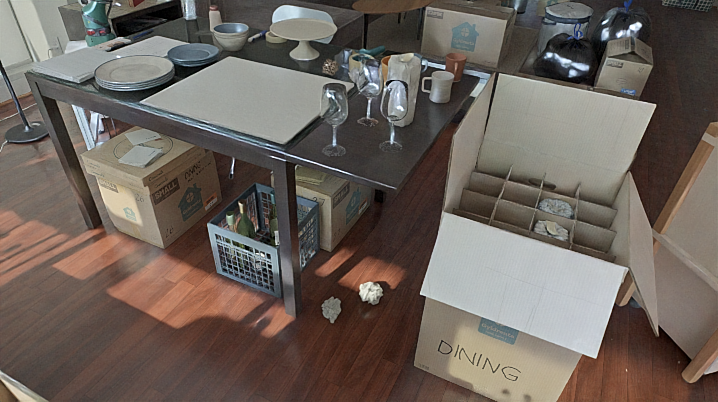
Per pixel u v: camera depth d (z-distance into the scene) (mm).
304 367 1682
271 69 1854
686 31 5200
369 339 1789
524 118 1513
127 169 1915
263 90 1695
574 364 1360
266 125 1487
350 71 1805
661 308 1811
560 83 3540
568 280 1159
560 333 1157
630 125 1391
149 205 1994
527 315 1183
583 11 4000
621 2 6132
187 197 2173
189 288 1956
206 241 2188
